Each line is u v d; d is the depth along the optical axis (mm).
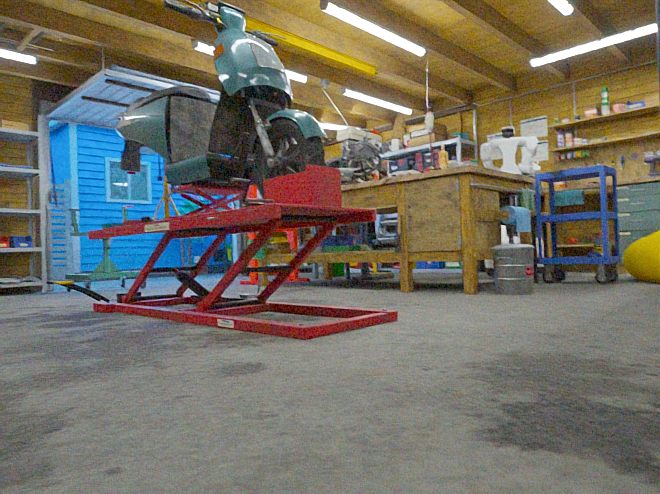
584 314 2139
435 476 668
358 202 3889
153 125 2728
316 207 1976
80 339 1939
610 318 2001
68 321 2533
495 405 957
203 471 709
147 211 7881
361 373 1244
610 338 1584
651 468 669
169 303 3215
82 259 7141
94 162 7306
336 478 672
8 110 5116
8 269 5065
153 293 4337
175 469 719
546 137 5615
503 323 1968
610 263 3791
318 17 4168
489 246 3463
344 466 709
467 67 4988
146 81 4410
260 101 2285
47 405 1062
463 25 4414
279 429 868
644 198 4586
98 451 797
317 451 766
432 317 2211
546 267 3915
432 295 3248
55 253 6884
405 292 3546
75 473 717
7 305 3627
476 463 704
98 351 1670
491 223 3498
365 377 1204
